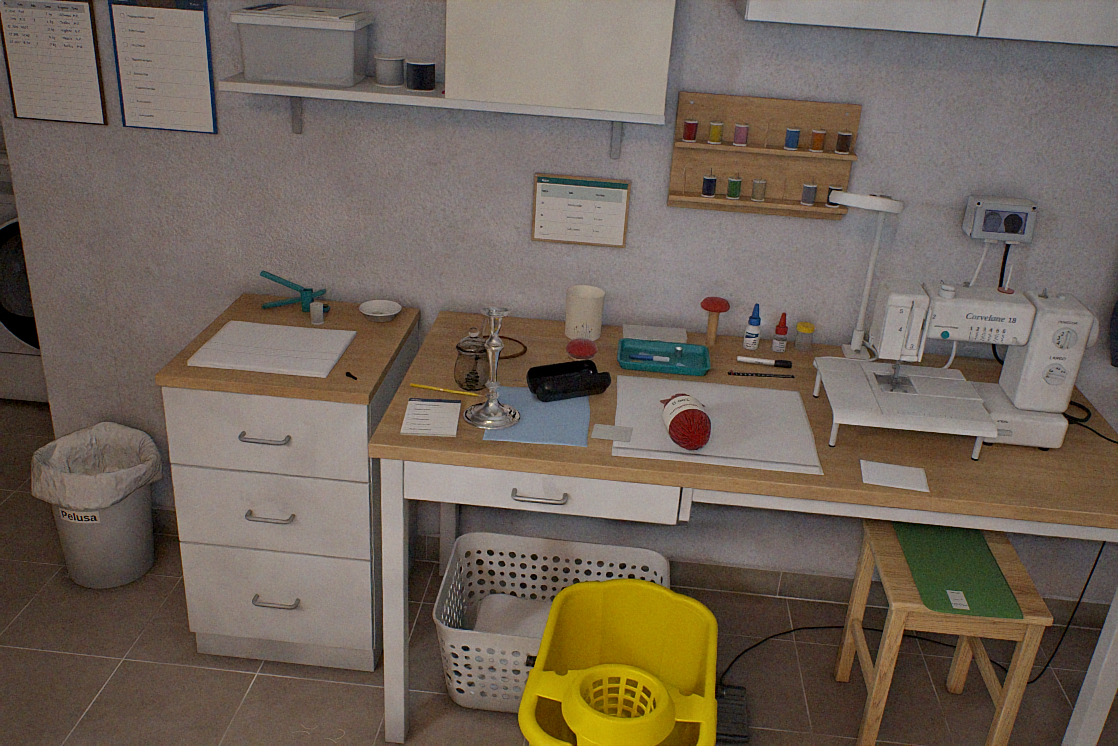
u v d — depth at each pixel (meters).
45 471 2.473
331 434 2.131
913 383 2.073
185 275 2.544
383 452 1.894
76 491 2.459
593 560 2.531
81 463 2.667
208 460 2.184
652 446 1.944
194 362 2.142
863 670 2.264
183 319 2.596
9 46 2.336
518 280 2.474
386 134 2.353
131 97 2.361
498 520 2.766
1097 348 2.419
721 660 2.528
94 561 2.591
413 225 2.439
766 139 2.242
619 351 2.291
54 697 2.280
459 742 2.231
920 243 2.351
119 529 2.576
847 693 2.447
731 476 1.859
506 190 2.383
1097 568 2.667
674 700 1.771
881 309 2.001
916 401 1.994
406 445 1.891
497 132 2.329
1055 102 2.198
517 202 2.393
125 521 2.579
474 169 2.369
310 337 2.295
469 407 2.032
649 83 2.055
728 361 2.337
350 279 2.510
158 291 2.569
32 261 2.564
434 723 2.277
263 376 2.120
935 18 1.891
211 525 2.254
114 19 2.290
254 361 2.158
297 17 2.077
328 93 2.125
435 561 2.827
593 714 1.670
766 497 1.897
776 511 2.679
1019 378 1.995
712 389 2.192
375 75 2.299
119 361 2.663
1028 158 2.251
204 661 2.414
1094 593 2.699
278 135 2.376
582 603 2.079
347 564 2.266
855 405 1.961
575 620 2.086
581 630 2.104
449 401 2.056
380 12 2.242
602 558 2.527
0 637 2.447
